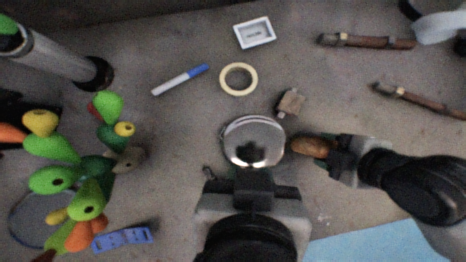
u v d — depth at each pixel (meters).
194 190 0.393
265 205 0.142
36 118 0.171
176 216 0.391
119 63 0.382
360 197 0.415
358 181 0.272
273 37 0.384
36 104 0.323
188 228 0.393
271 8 0.400
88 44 0.378
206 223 0.139
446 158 0.203
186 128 0.391
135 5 0.345
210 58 0.393
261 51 0.399
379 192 0.417
